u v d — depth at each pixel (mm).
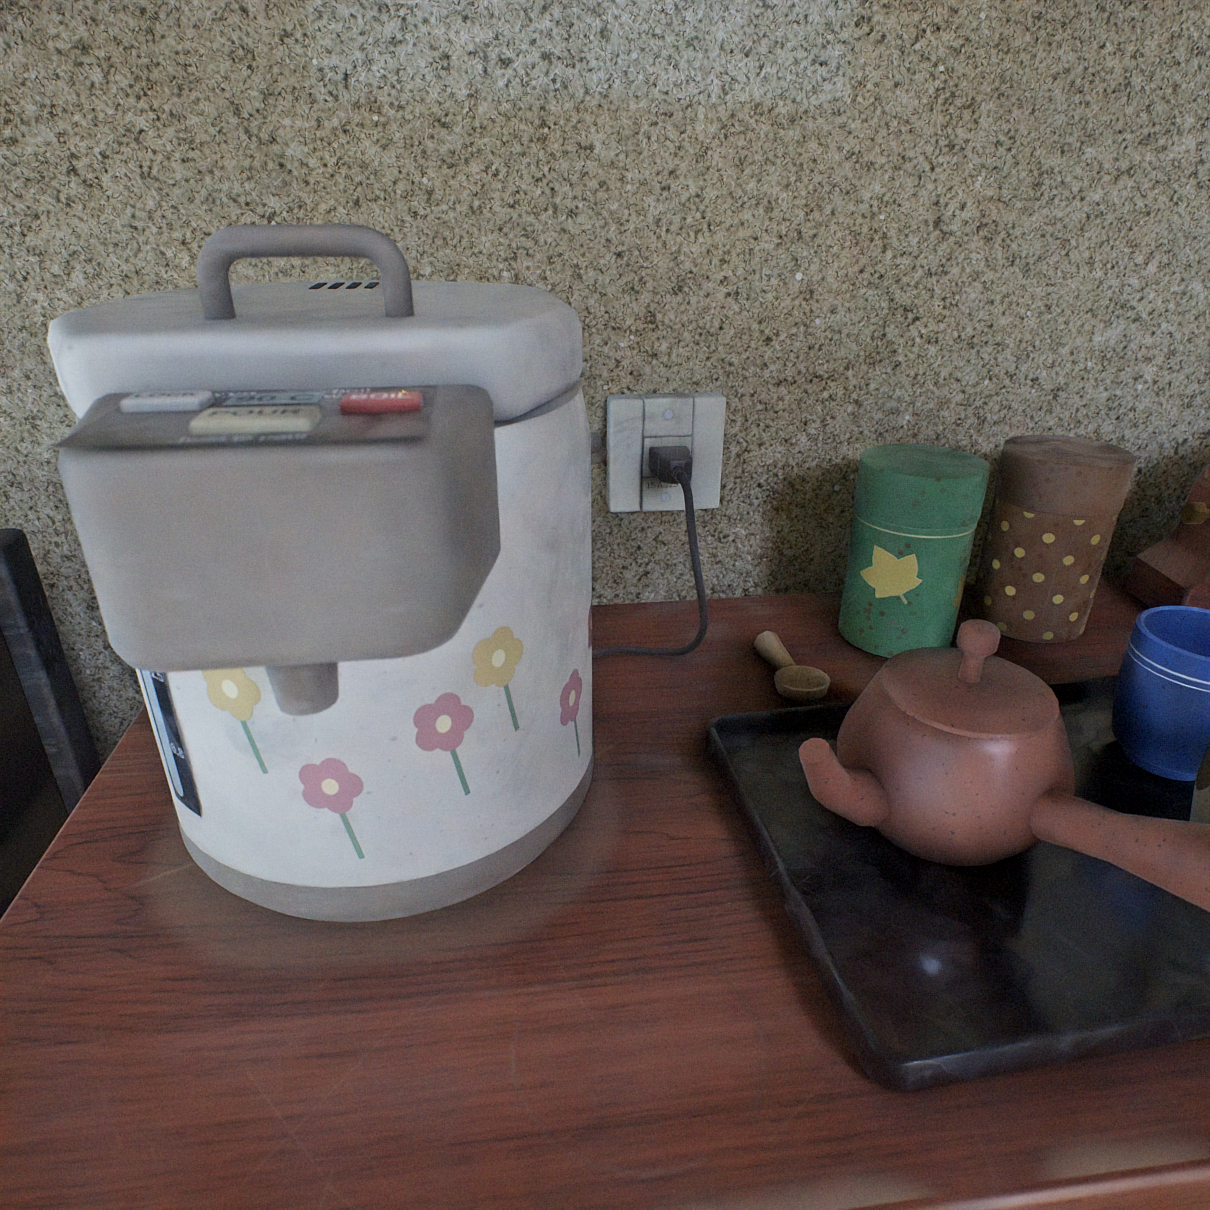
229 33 470
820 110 524
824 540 659
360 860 330
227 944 344
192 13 464
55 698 455
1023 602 567
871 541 535
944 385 614
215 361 261
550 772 366
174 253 515
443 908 362
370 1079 292
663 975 331
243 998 321
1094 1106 283
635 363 579
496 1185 261
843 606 577
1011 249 577
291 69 481
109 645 623
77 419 299
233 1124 278
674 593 663
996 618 584
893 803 362
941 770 349
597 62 498
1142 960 332
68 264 511
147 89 477
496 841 353
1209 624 442
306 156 501
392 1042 305
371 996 322
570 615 350
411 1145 272
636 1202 256
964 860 365
